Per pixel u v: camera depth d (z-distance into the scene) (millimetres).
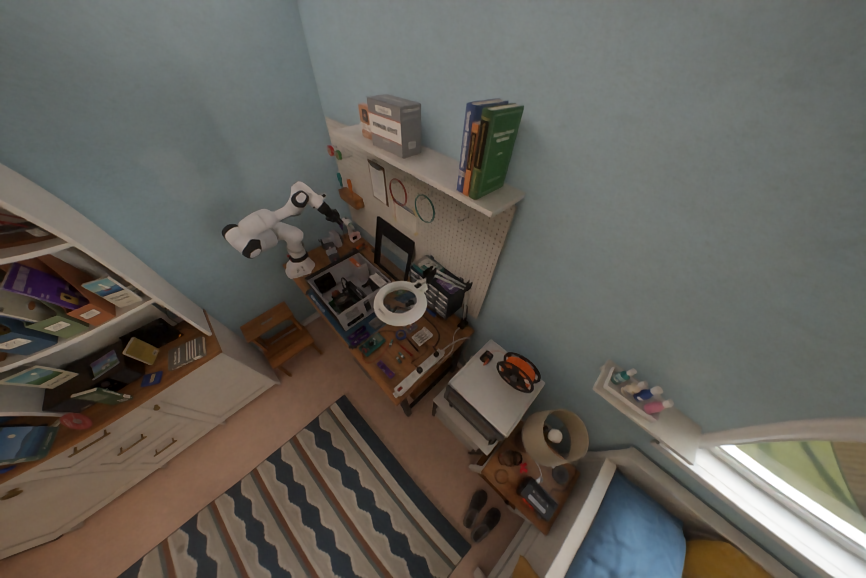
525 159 680
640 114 439
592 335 876
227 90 946
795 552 660
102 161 783
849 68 263
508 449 1273
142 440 1195
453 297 1228
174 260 1184
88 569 1121
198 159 1021
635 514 930
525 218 801
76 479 1020
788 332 437
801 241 361
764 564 749
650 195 511
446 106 753
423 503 1525
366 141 927
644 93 414
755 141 342
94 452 1018
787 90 295
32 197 653
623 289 690
